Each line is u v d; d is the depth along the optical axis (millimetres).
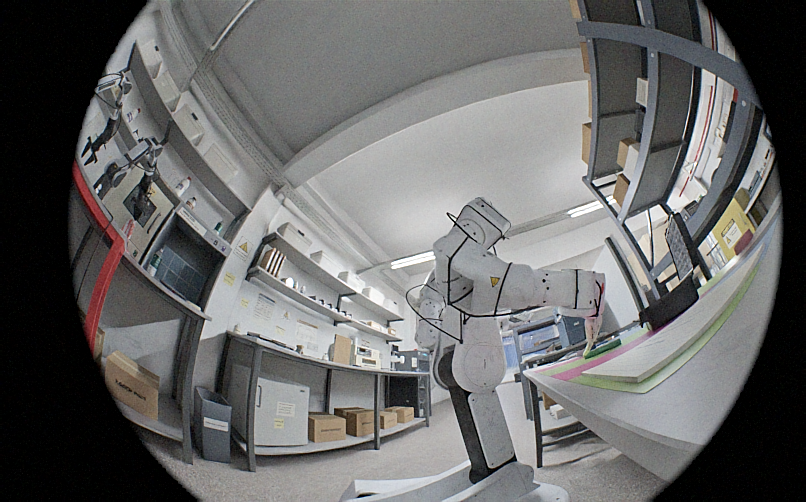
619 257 935
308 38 1225
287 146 2113
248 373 713
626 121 863
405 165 2521
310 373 1587
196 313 484
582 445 508
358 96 1818
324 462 626
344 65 1536
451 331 574
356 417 1249
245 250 1326
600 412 56
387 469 702
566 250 3448
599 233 3270
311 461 582
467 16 1201
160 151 302
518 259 3825
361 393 2086
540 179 2694
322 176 2557
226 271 1092
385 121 1525
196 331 447
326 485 358
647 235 1742
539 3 951
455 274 393
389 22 1244
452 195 2916
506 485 179
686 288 172
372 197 2891
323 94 1740
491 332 498
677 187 2498
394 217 3214
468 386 382
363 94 1807
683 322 91
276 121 1861
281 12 891
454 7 1132
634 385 61
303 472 412
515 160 2471
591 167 1150
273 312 1464
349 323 2294
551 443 575
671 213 255
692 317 76
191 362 340
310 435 815
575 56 978
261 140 1811
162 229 460
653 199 845
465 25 1278
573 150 2284
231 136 1384
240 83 1329
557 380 252
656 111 383
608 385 95
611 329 1068
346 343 1533
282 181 1775
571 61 1023
